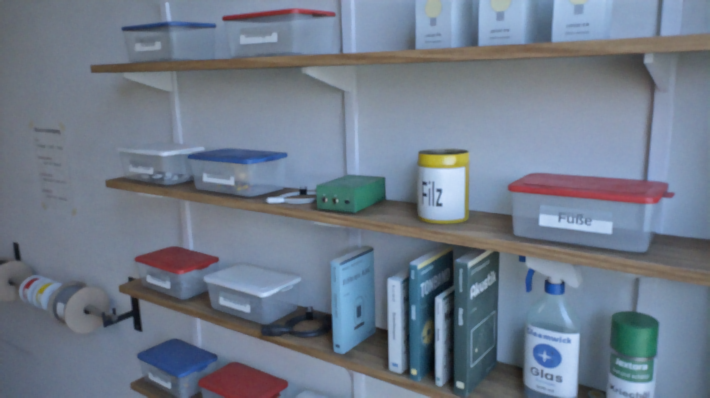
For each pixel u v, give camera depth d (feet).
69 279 6.915
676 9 2.771
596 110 3.105
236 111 4.713
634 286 3.168
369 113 3.958
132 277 6.107
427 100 3.680
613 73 3.023
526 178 3.076
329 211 3.660
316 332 4.098
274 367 5.054
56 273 7.076
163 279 4.889
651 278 3.066
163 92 5.211
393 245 4.055
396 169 3.918
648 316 2.927
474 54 2.849
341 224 3.557
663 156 2.921
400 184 3.922
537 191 2.834
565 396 3.122
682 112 2.877
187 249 5.275
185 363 5.177
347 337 3.857
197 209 5.254
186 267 4.786
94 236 6.393
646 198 2.574
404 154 3.858
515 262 3.544
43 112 6.506
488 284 3.386
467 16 3.149
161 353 5.377
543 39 3.194
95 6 5.551
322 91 4.158
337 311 3.781
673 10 2.779
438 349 3.371
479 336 3.359
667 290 3.076
